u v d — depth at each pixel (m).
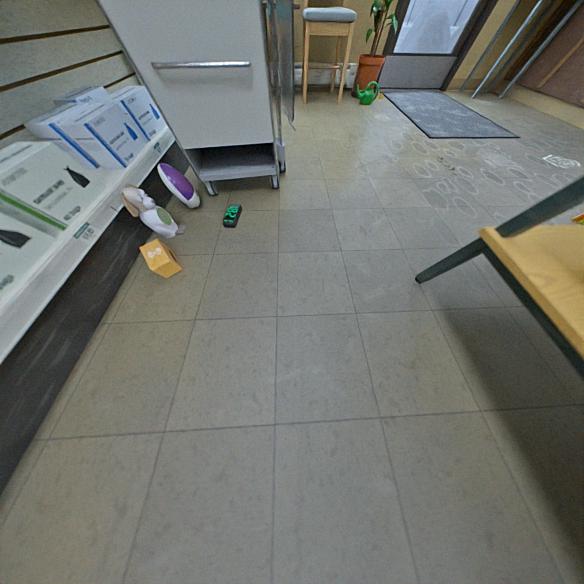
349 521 0.305
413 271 0.594
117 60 0.853
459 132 1.242
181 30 0.388
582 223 0.729
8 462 0.324
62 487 0.321
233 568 0.278
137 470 0.334
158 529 0.297
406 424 0.377
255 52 0.437
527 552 0.291
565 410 0.394
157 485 0.324
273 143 0.634
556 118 1.454
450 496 0.322
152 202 0.542
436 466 0.343
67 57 0.658
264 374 0.423
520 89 1.672
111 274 0.520
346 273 0.586
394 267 0.602
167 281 0.559
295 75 1.671
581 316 0.250
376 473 0.337
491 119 1.417
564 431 0.375
